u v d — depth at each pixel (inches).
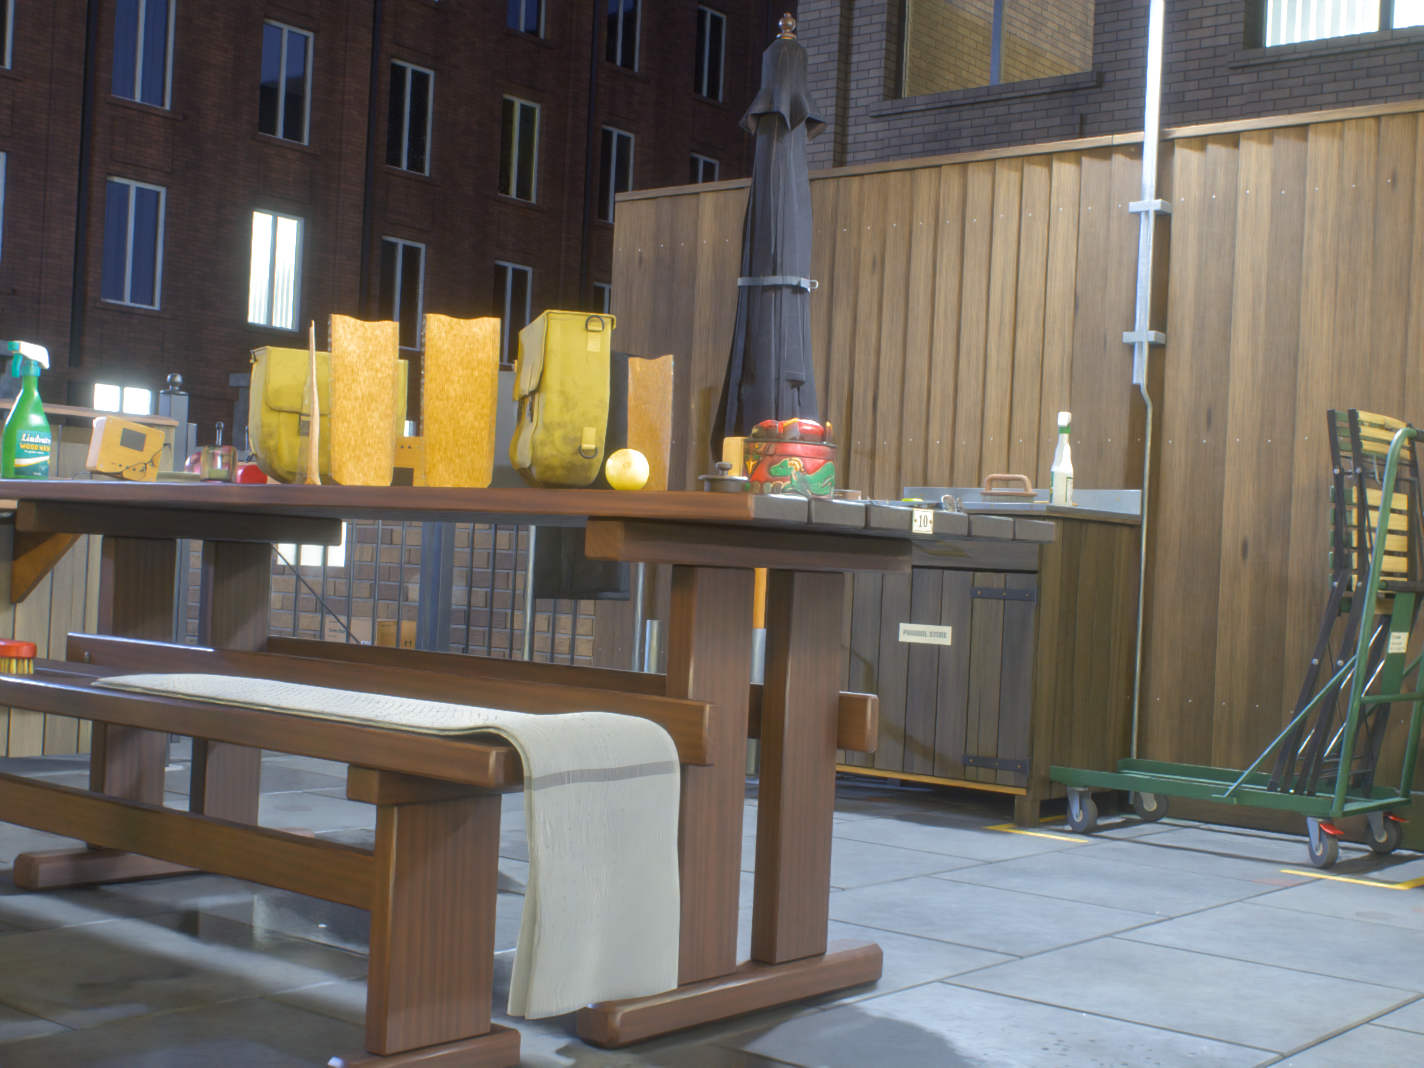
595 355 104.65
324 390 132.65
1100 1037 108.52
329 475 133.02
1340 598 179.58
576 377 104.22
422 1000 91.14
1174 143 215.38
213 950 120.01
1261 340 207.86
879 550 118.06
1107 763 211.16
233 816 149.57
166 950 119.33
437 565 244.35
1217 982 125.16
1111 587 210.54
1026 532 113.18
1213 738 209.27
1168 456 214.09
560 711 109.26
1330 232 203.35
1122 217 218.99
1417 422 196.52
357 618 282.01
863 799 215.66
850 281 243.24
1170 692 212.99
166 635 144.18
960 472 231.45
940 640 204.97
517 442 108.81
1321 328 203.52
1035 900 153.72
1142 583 214.20
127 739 141.80
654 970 87.47
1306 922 149.57
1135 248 217.98
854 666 212.07
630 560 100.04
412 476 127.47
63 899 134.23
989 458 228.97
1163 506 214.21
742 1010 108.30
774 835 111.89
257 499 116.83
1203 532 211.14
